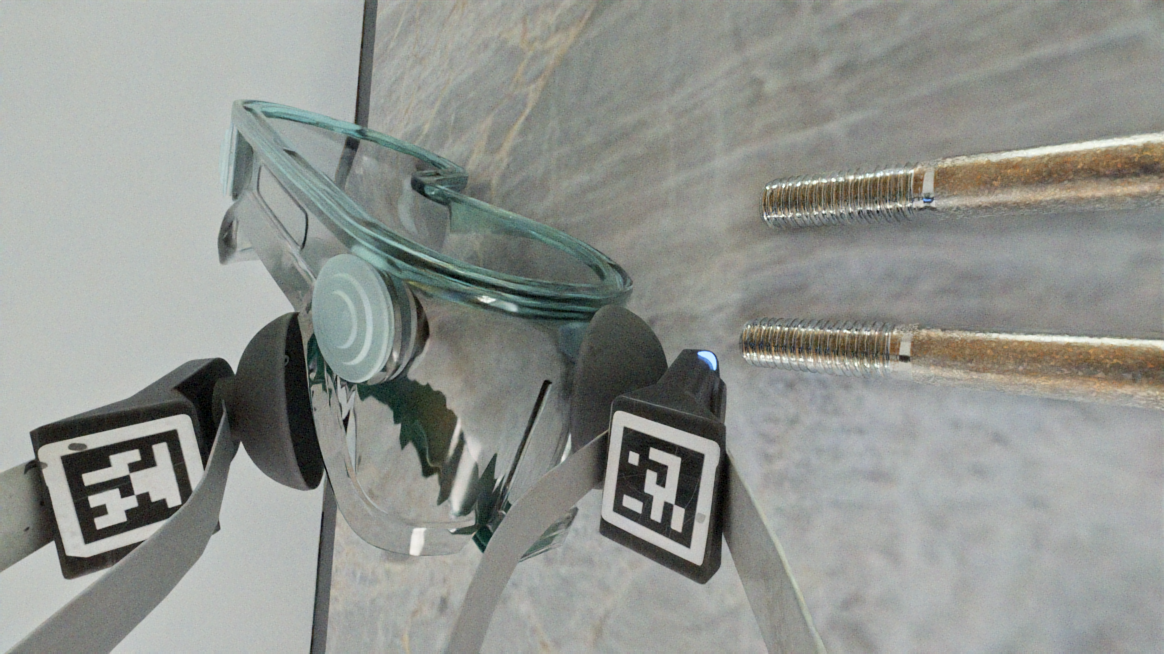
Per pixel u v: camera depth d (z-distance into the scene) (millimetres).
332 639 253
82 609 52
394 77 269
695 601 132
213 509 77
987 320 99
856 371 105
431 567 206
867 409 111
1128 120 89
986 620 95
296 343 128
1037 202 88
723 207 138
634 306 154
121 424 81
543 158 187
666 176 151
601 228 165
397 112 263
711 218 140
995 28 103
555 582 163
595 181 169
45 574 198
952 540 99
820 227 121
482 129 213
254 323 255
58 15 207
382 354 99
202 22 244
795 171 126
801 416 120
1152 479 83
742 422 129
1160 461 83
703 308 139
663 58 156
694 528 73
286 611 261
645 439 78
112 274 216
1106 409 87
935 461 102
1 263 193
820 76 125
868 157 116
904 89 112
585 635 154
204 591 235
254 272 256
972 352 89
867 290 113
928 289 106
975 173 92
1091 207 84
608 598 150
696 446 72
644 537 79
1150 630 82
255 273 256
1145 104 88
